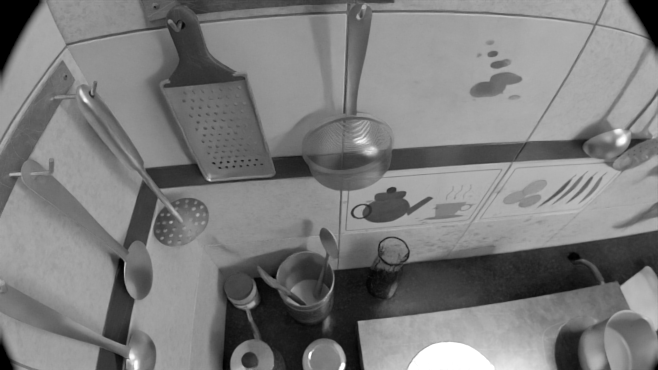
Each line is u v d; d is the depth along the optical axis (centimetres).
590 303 69.3
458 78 37.2
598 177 58.9
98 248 32.2
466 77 37.2
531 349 64.0
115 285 34.6
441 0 29.2
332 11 29.5
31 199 23.3
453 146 47.5
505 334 66.0
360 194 55.3
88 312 29.3
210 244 64.8
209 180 45.8
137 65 31.2
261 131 38.6
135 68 31.5
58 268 25.9
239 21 29.1
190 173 46.3
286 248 69.8
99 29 27.3
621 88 39.7
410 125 43.0
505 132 45.9
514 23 31.5
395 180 53.0
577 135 47.7
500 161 51.6
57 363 23.8
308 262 72.8
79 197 29.7
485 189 58.2
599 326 56.3
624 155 49.8
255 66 33.4
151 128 38.5
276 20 29.5
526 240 81.0
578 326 66.3
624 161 51.2
